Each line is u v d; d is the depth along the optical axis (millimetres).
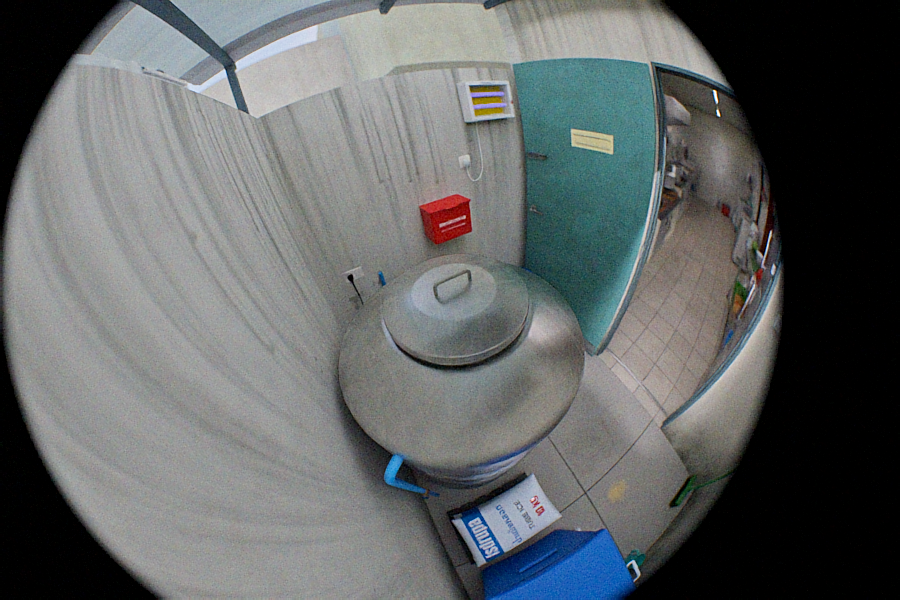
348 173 1165
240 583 54
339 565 183
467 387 420
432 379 449
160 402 130
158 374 143
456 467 375
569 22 470
